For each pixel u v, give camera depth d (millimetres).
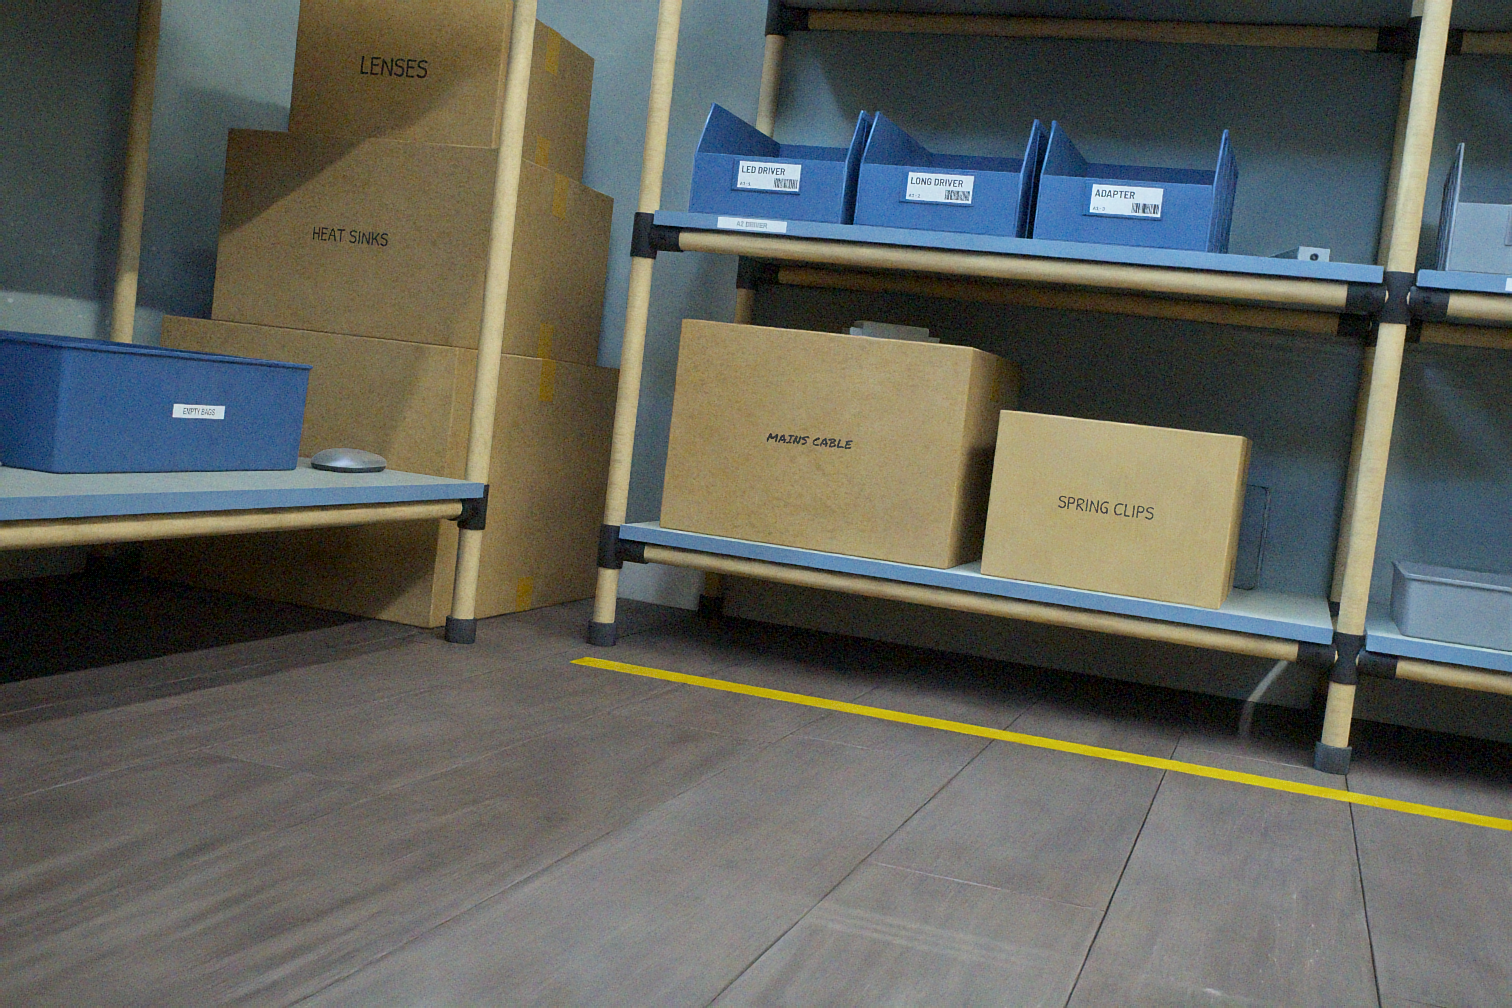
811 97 2396
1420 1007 1022
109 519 1333
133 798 1153
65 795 1141
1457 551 2122
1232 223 2204
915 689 1986
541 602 2307
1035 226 1860
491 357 1921
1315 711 2144
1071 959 1037
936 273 2233
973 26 2270
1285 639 1775
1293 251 1838
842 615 2388
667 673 1896
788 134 2409
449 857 1100
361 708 1527
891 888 1146
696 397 2014
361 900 994
